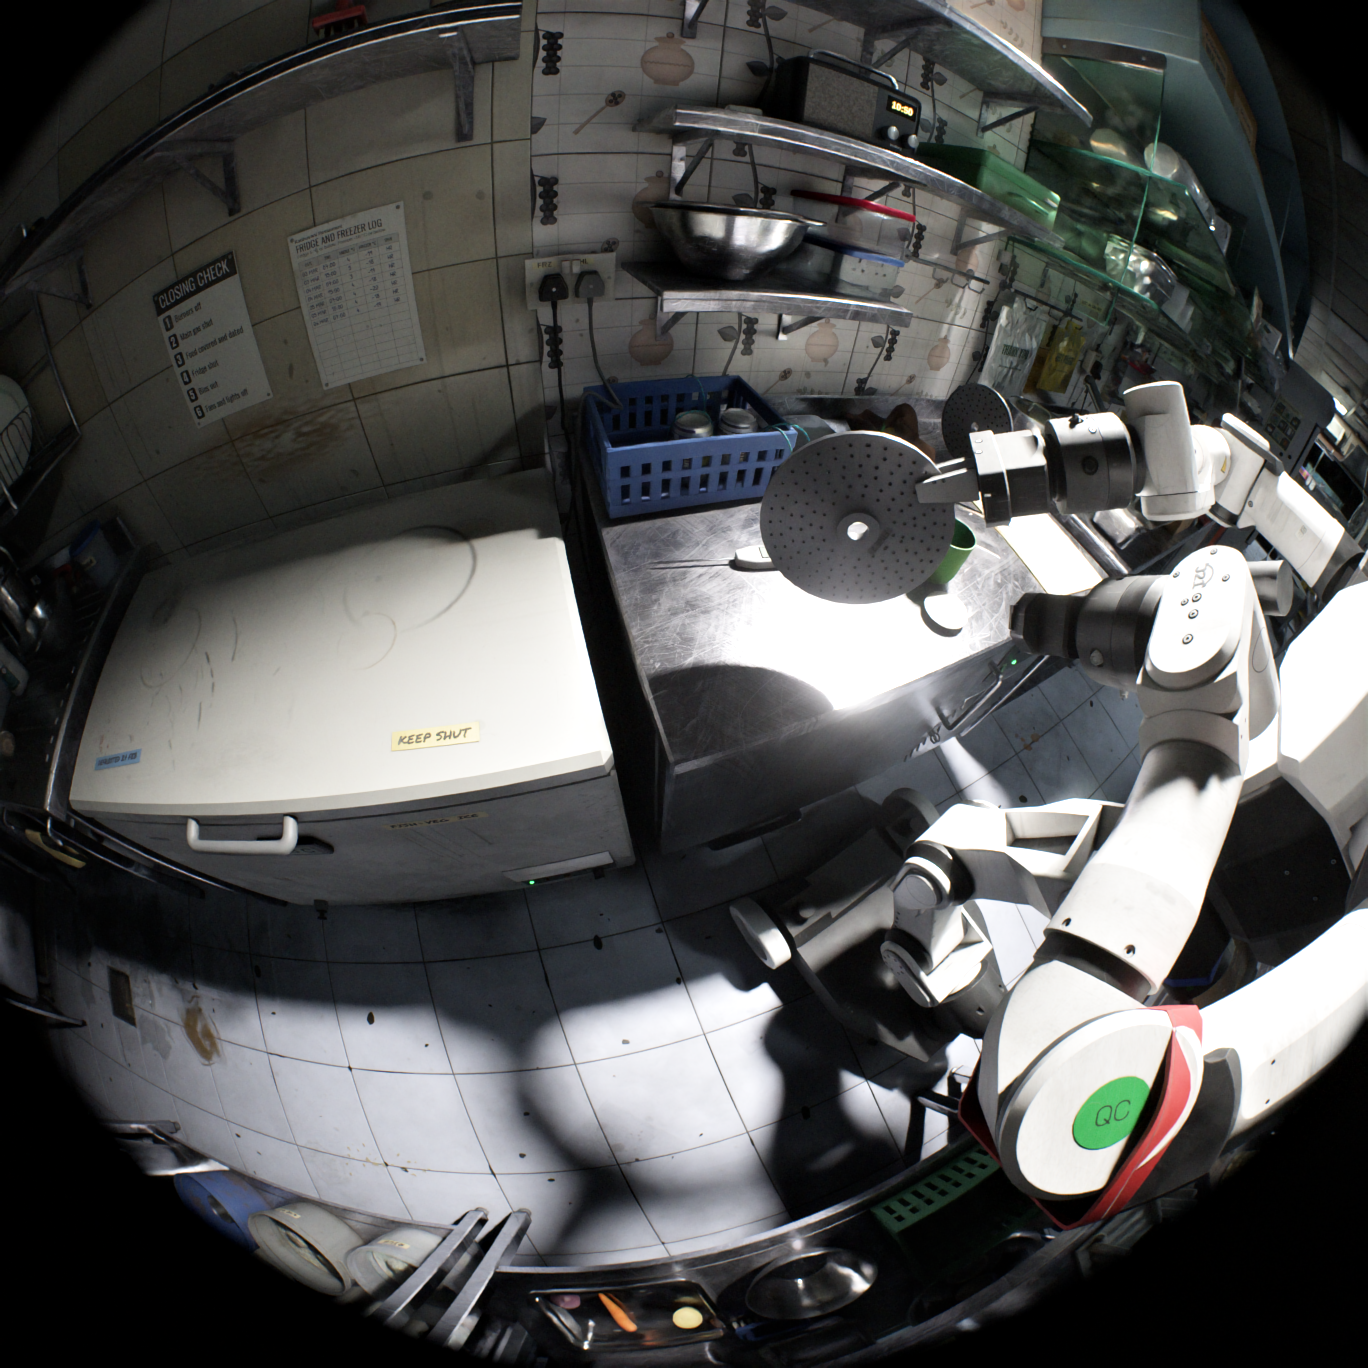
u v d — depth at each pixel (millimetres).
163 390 424
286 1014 547
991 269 832
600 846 786
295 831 356
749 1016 810
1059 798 1203
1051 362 1017
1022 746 1356
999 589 674
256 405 564
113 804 243
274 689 445
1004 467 323
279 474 677
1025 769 1294
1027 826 516
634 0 299
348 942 780
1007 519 327
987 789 1250
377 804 392
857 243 706
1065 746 1347
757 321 827
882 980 750
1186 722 126
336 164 355
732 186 606
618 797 592
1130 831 123
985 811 593
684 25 350
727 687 525
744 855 1121
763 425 927
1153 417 239
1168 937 74
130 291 258
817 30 373
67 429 287
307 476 712
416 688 484
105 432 371
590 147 497
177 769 326
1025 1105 50
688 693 517
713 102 477
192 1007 377
